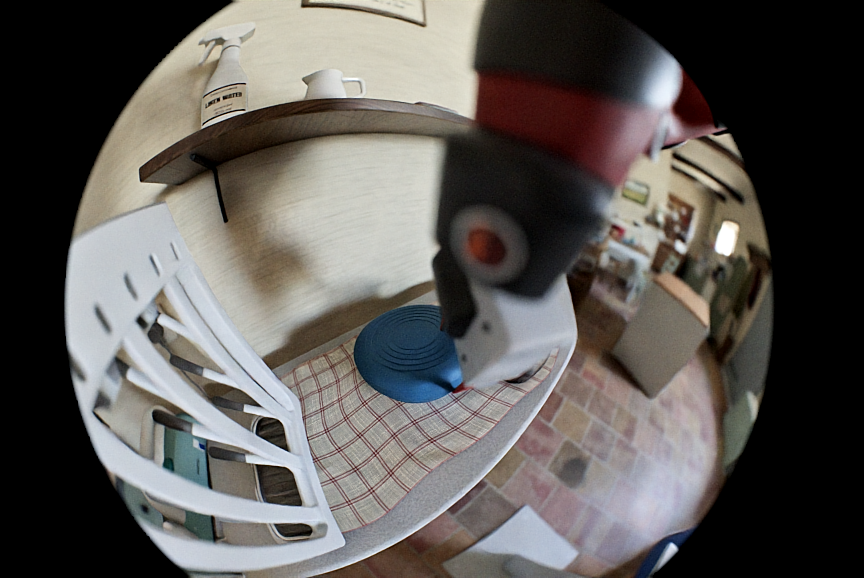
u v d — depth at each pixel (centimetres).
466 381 14.5
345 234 40.4
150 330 13.7
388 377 24.6
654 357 80.0
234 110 9.8
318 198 33.0
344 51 16.2
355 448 22.7
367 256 46.4
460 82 33.7
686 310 51.3
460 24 18.2
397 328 33.4
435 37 20.6
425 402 27.8
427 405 28.3
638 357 96.1
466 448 22.4
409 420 26.4
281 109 12.1
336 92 16.4
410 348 28.9
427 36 19.8
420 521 14.7
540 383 29.2
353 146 31.4
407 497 17.4
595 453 68.1
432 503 16.6
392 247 49.7
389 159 37.5
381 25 13.7
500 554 37.9
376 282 51.5
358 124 24.1
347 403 28.5
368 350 29.3
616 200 176.0
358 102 17.0
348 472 19.6
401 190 43.4
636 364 97.7
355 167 34.2
